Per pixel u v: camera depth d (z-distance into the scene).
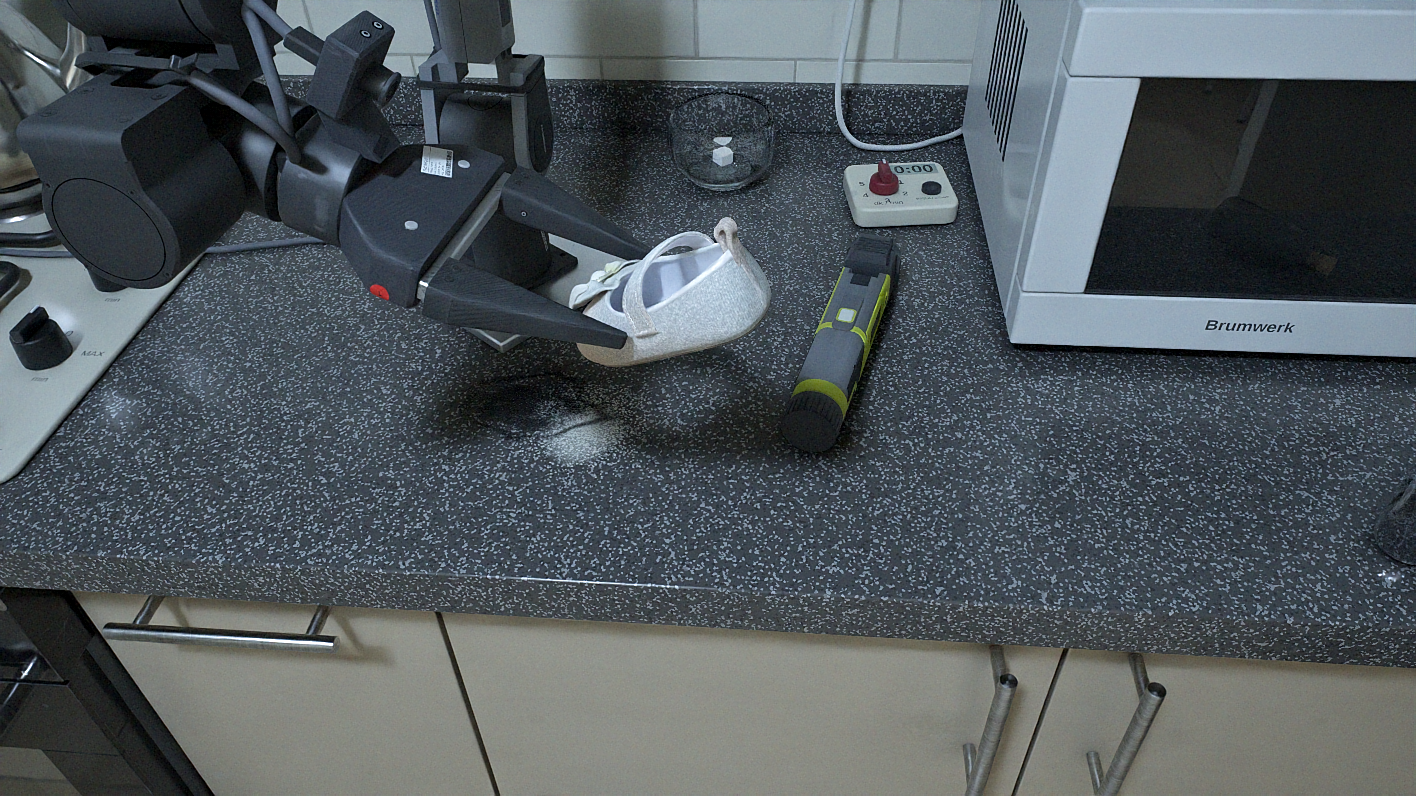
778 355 0.776
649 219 0.933
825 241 0.898
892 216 0.902
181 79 0.419
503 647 0.737
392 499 0.669
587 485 0.675
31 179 0.911
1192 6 0.591
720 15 1.001
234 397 0.752
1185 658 0.677
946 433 0.706
